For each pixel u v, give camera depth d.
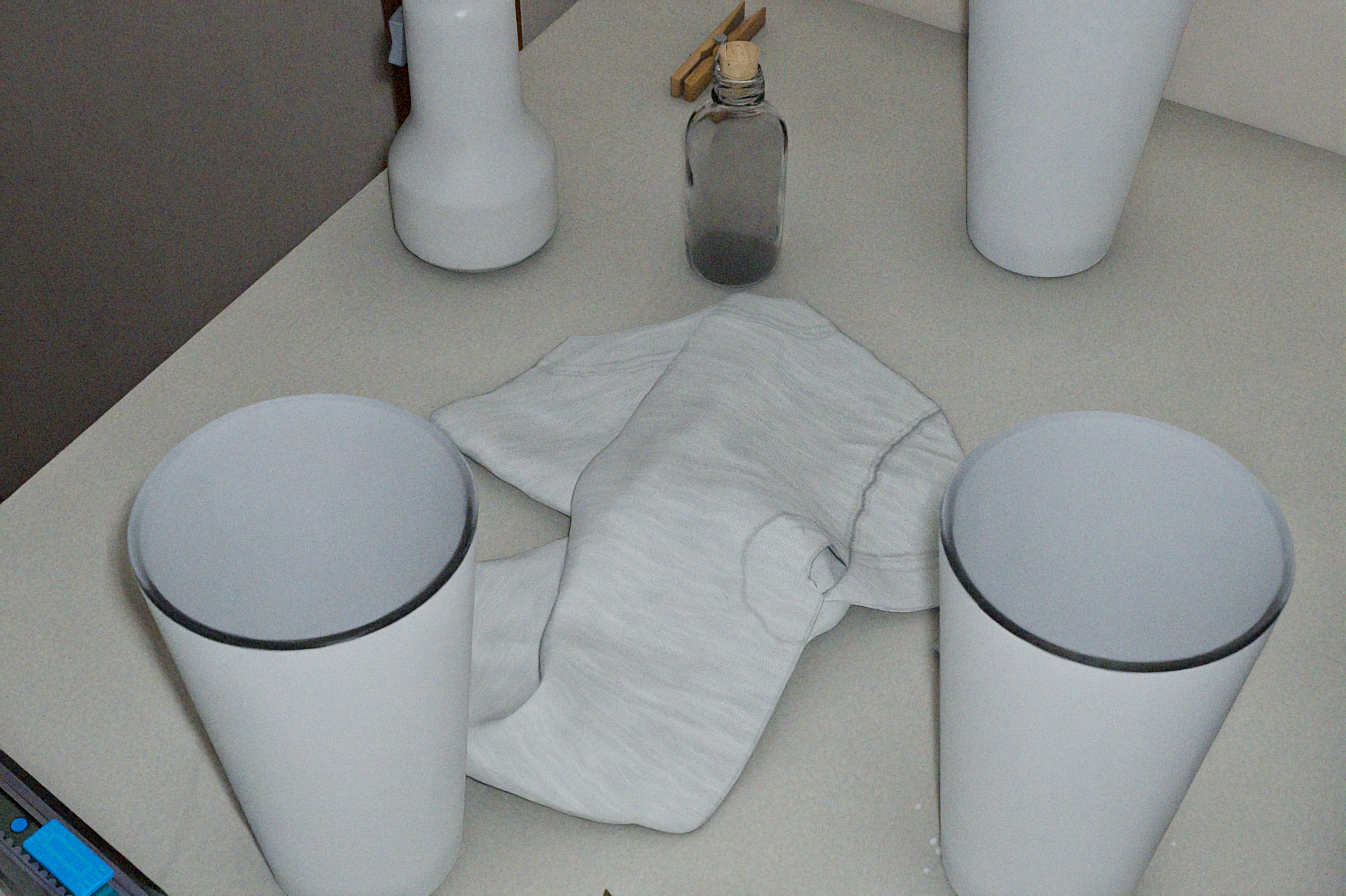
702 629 0.642
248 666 0.476
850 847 0.604
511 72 0.748
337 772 0.515
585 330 0.772
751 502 0.653
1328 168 0.847
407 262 0.801
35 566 0.684
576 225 0.818
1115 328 0.773
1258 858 0.601
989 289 0.790
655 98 0.882
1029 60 0.714
